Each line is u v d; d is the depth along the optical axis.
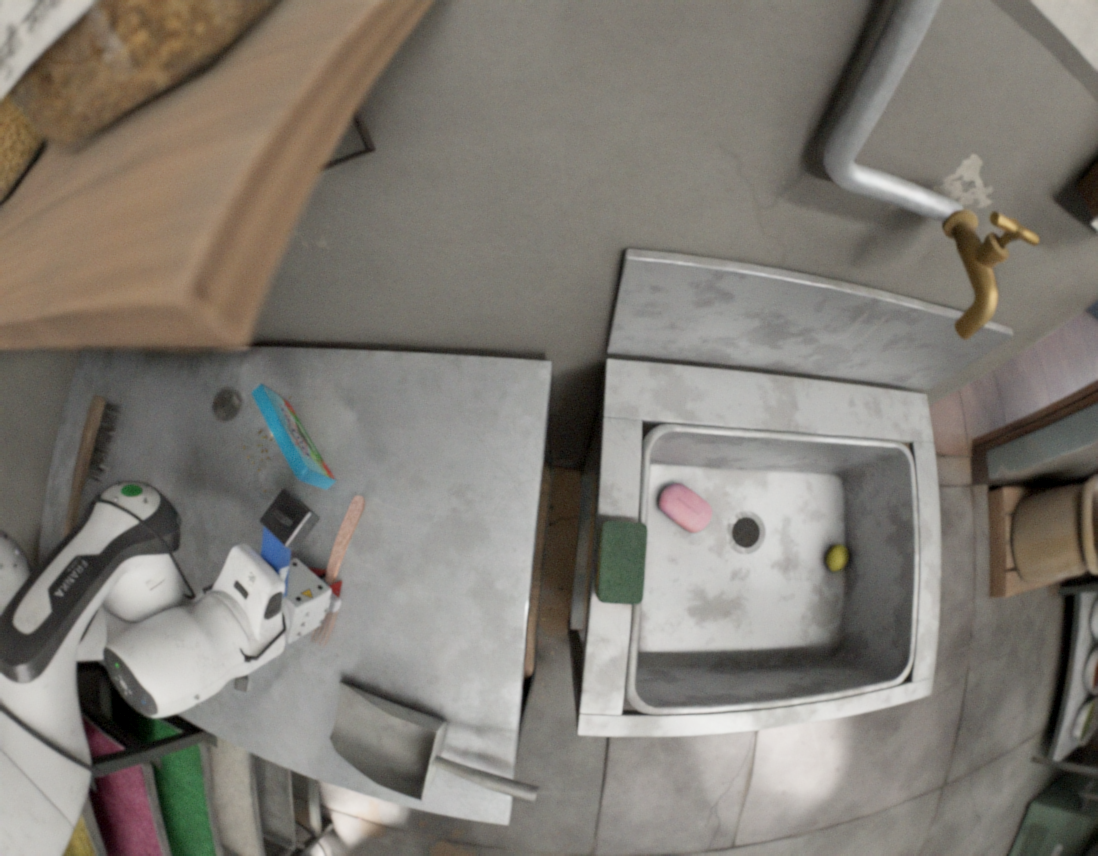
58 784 0.079
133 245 0.060
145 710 0.208
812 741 1.052
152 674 0.217
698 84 0.225
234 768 0.701
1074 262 0.233
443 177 0.325
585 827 0.996
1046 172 0.172
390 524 0.531
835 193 0.285
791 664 0.604
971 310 0.231
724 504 0.697
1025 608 1.101
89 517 0.236
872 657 0.514
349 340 0.629
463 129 0.278
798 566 0.660
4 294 0.062
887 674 0.452
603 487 0.523
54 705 0.115
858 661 0.538
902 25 0.125
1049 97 0.117
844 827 0.910
